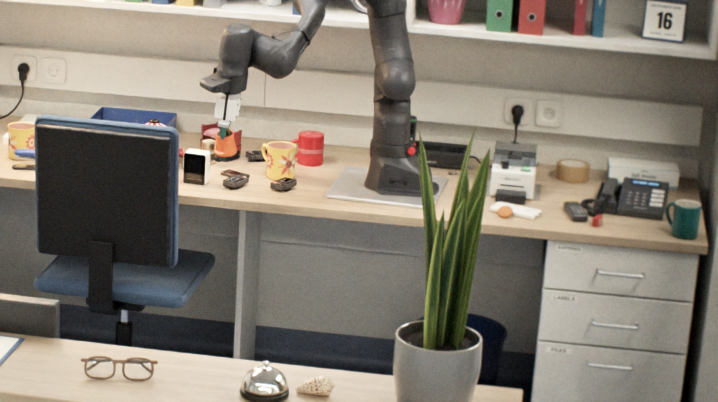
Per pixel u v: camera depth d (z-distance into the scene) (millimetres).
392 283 6175
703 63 5759
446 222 5350
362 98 5974
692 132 5778
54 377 3274
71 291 5603
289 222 6127
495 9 5552
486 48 5893
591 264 5306
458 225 3045
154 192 5377
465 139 5968
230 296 6307
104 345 3425
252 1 5864
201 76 6065
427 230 3081
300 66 6037
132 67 6105
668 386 5357
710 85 5773
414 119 5855
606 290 5317
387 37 5428
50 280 5631
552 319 5375
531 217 5371
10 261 6440
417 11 5789
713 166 5715
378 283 6185
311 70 6002
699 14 5719
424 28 5604
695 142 5785
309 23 5199
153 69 6092
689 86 5788
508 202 5517
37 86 6192
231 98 5201
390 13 5410
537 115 5857
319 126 6057
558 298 5354
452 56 5924
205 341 6367
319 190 5584
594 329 5357
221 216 6170
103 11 6124
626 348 5368
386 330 6224
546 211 5462
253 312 6170
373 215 5390
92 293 5510
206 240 6269
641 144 5872
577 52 5835
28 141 5757
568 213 5415
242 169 5765
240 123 6110
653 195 5489
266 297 6281
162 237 5421
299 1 5245
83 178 5416
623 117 5812
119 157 5364
